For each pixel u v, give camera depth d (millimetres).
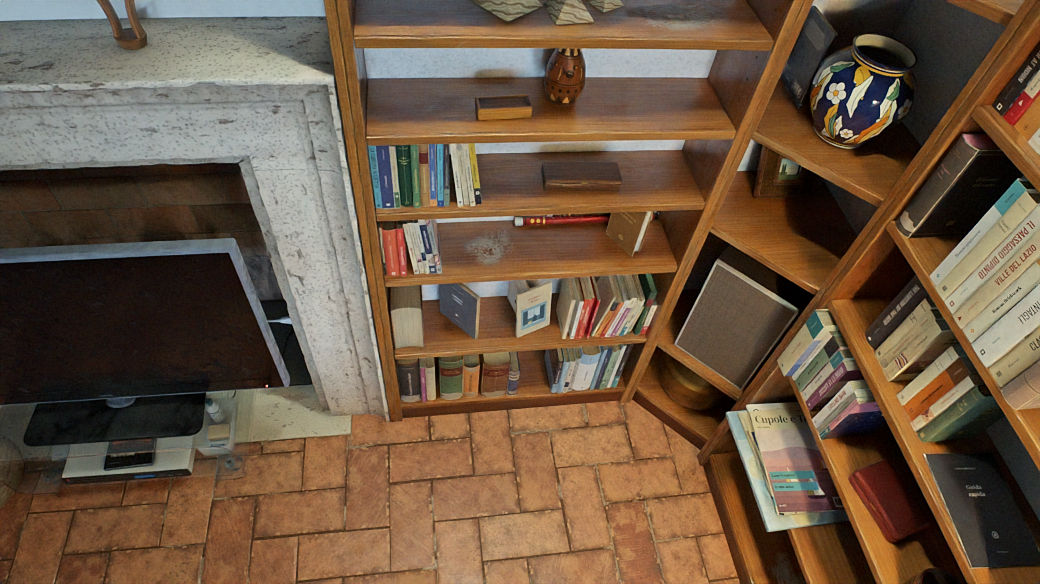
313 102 1172
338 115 1165
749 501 1975
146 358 1581
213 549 1847
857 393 1341
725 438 1975
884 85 1182
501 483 2050
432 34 1078
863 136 1256
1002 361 978
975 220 1163
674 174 1551
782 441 1687
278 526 1905
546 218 1718
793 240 1554
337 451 2069
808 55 1354
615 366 2079
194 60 1103
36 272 1290
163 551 1830
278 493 1968
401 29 1080
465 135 1245
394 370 1888
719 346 1835
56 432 1691
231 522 1900
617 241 1709
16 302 1353
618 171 1487
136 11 1076
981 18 1185
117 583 1765
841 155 1310
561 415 2219
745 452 1718
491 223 1721
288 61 1122
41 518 1852
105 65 1075
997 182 1083
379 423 2143
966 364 1095
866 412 1373
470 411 2187
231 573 1811
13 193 1855
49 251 1268
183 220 2036
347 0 997
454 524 1956
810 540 1595
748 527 1923
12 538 1809
